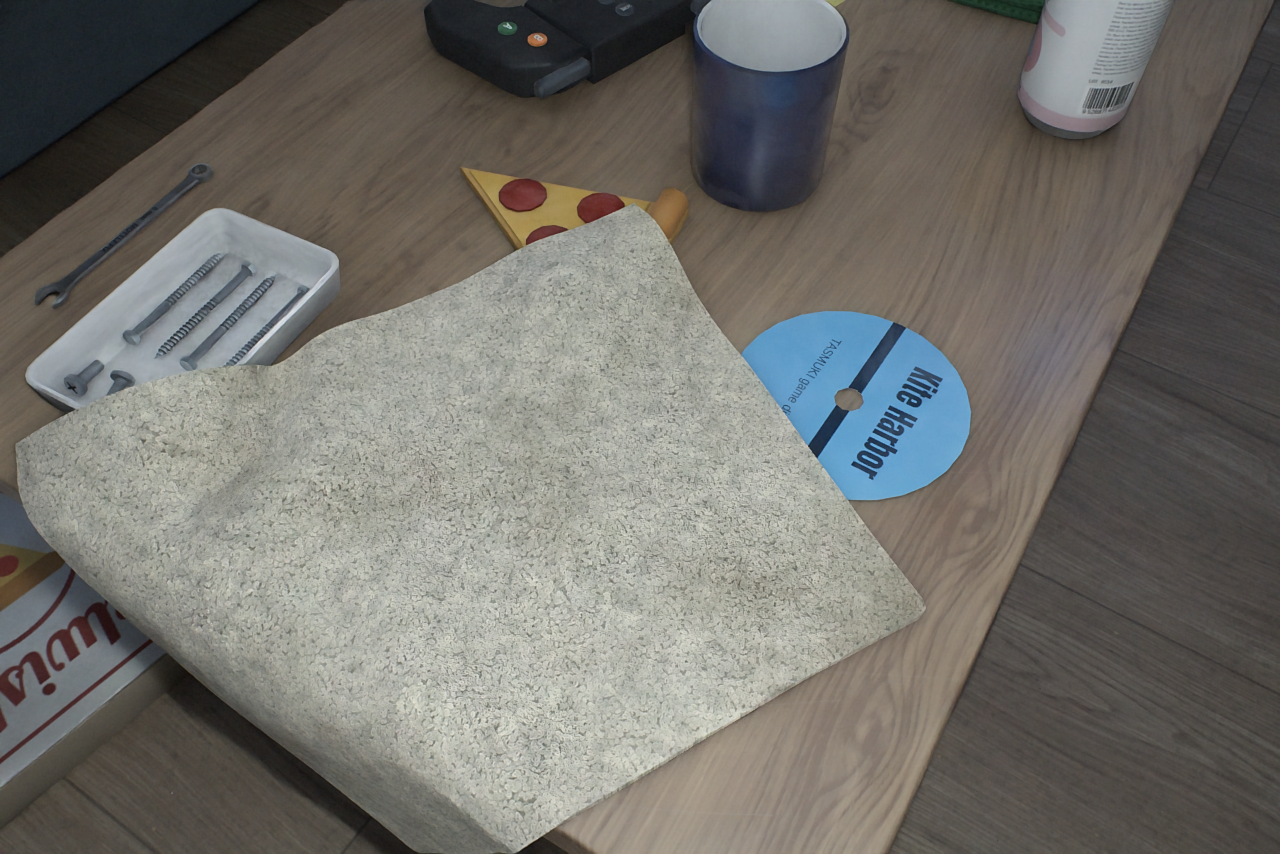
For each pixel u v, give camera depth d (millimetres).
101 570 492
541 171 648
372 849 850
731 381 545
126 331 554
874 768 434
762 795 427
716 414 533
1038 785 883
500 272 583
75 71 1059
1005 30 736
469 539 491
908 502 509
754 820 421
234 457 514
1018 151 661
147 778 883
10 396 544
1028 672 942
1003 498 511
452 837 478
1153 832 861
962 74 707
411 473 512
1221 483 1061
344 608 466
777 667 453
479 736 433
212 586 471
